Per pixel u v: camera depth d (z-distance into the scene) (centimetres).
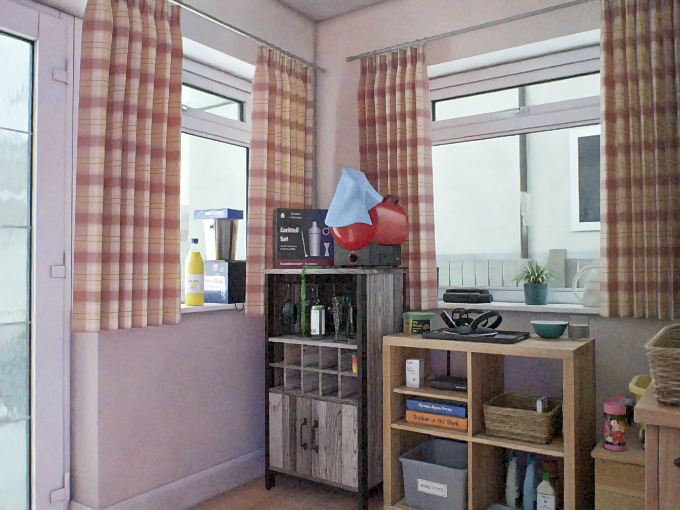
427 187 276.2
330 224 251.5
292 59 291.9
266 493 260.2
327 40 322.8
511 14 262.8
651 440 94.3
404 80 281.6
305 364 255.3
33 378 209.1
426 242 274.8
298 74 297.4
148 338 230.6
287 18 307.4
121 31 206.8
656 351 94.4
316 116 326.4
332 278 291.8
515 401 240.9
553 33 251.8
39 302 210.1
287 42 307.0
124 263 210.6
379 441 246.9
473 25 273.3
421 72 274.8
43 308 211.3
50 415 212.6
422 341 230.3
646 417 93.3
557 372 248.5
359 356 236.4
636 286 221.3
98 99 200.9
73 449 220.2
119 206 205.4
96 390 211.9
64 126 219.3
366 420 238.0
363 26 309.2
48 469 211.4
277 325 270.7
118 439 218.3
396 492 241.3
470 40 274.0
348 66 314.3
